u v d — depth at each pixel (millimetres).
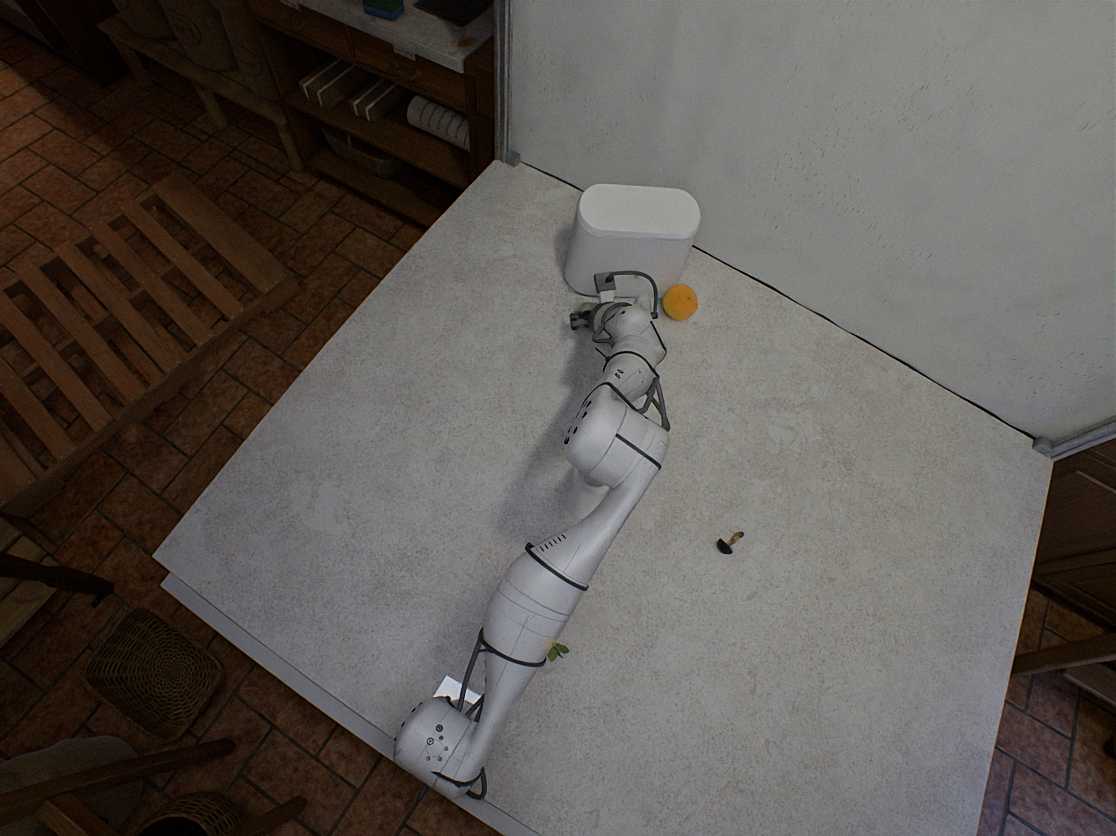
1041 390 1158
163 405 1938
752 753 969
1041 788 1650
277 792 1514
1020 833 1599
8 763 1234
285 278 2046
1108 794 1659
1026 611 1865
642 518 1125
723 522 1133
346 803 1519
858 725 996
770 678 1022
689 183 1254
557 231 1384
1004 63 775
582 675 1005
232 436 1914
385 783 1548
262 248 2090
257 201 2317
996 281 1032
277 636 990
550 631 656
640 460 654
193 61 2235
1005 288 1031
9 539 1523
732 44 957
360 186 2237
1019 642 1821
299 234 2261
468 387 1207
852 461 1204
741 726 986
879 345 1318
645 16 998
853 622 1071
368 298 1275
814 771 962
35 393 1920
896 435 1237
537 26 1125
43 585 1483
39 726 1528
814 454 1204
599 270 1226
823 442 1217
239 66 2089
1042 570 1750
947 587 1109
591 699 990
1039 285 989
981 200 934
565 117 1285
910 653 1053
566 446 682
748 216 1240
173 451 1876
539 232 1379
